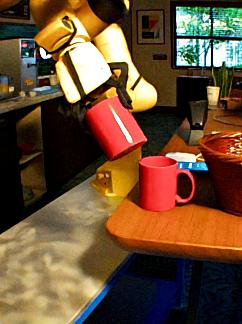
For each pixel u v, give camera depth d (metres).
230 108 2.037
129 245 0.661
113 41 1.194
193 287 0.805
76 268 0.850
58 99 3.073
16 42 2.799
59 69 0.708
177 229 0.680
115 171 1.274
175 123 6.310
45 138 2.946
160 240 0.642
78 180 3.605
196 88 6.622
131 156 1.260
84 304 0.718
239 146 0.846
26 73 2.953
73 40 0.700
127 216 0.740
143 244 0.652
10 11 3.144
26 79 2.964
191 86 6.639
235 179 0.674
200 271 0.787
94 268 0.851
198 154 1.167
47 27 0.650
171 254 0.651
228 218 0.716
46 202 3.082
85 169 3.935
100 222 1.090
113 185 1.282
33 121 2.894
